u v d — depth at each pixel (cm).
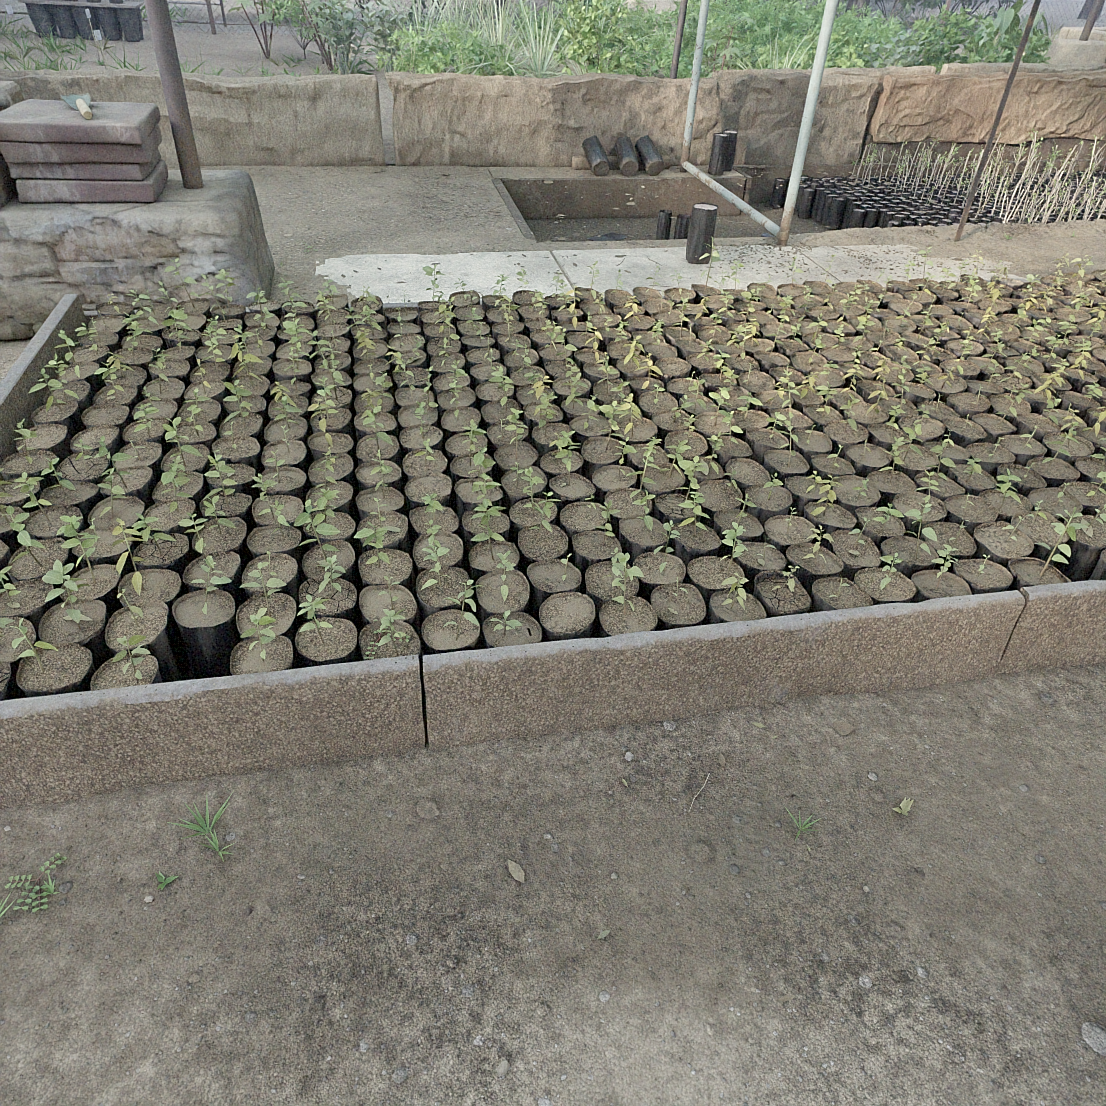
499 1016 128.6
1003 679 190.7
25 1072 120.8
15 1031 124.9
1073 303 336.3
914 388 271.0
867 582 189.2
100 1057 122.6
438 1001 130.1
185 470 215.2
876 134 616.3
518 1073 122.4
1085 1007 134.0
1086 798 166.6
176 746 154.6
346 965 133.9
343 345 279.9
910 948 140.0
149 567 181.8
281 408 243.2
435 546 187.3
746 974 135.3
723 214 592.3
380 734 163.5
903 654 181.8
